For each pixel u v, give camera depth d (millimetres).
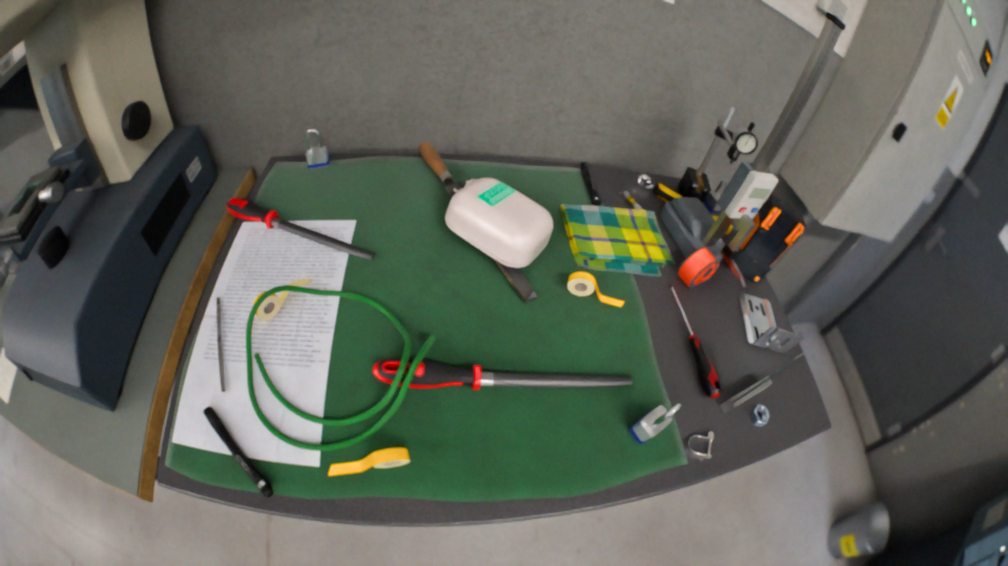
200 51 460
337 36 527
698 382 465
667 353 489
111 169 369
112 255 327
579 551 1010
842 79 579
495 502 341
